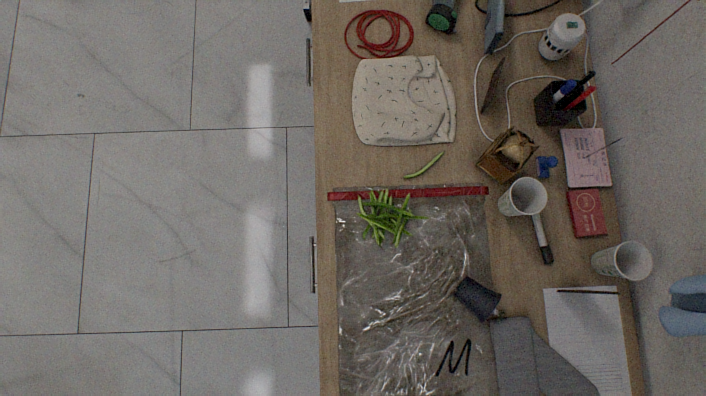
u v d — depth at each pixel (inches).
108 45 74.59
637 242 34.69
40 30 75.04
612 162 41.42
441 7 40.85
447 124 40.92
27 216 68.33
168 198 69.23
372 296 37.78
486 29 42.44
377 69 41.00
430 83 41.77
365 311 37.52
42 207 68.66
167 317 65.48
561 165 40.44
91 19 75.59
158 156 70.63
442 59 42.50
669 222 34.32
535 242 38.93
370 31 43.02
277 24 75.80
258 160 70.71
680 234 33.20
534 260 38.60
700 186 31.17
